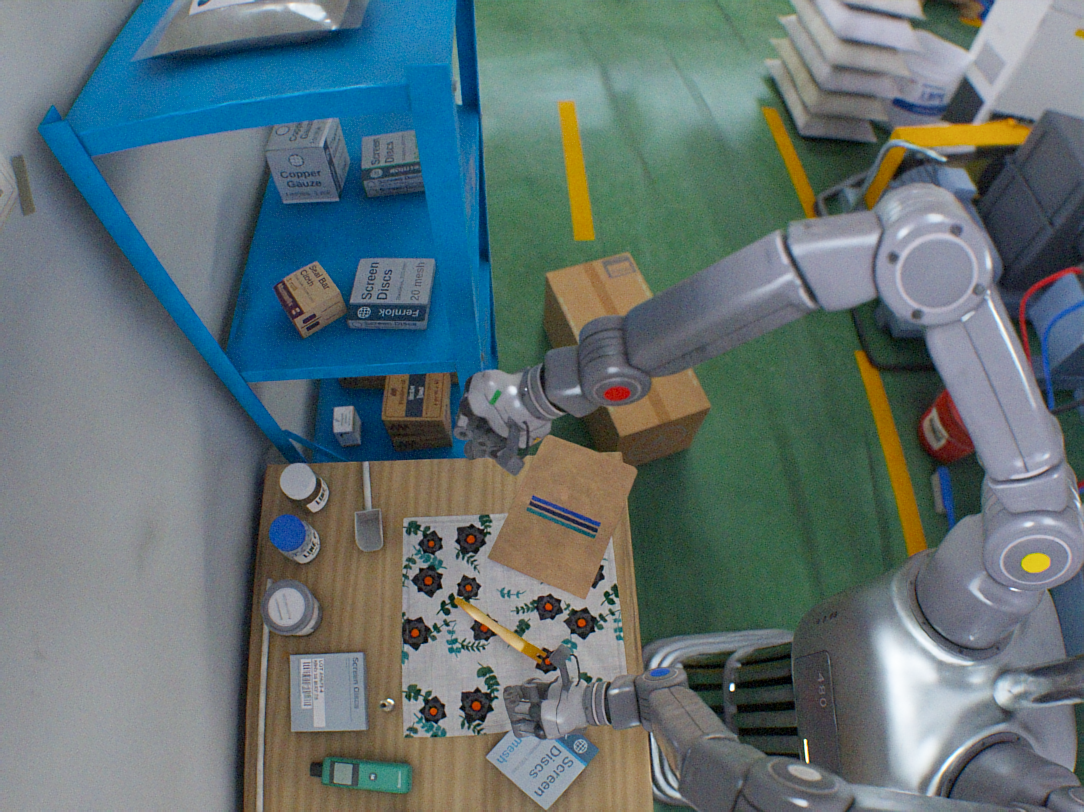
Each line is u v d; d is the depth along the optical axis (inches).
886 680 25.46
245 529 41.86
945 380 18.84
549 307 84.30
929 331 18.11
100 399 25.66
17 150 18.95
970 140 79.72
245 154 41.90
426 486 43.92
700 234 99.37
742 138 110.62
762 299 19.59
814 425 84.56
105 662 24.33
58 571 21.89
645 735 36.80
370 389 57.98
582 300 78.70
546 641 39.35
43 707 19.65
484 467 44.55
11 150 18.60
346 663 37.74
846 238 17.66
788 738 36.95
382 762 35.19
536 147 108.15
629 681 30.84
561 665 31.81
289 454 48.05
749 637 65.47
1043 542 19.62
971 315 17.07
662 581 75.45
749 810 17.88
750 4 135.25
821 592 74.49
